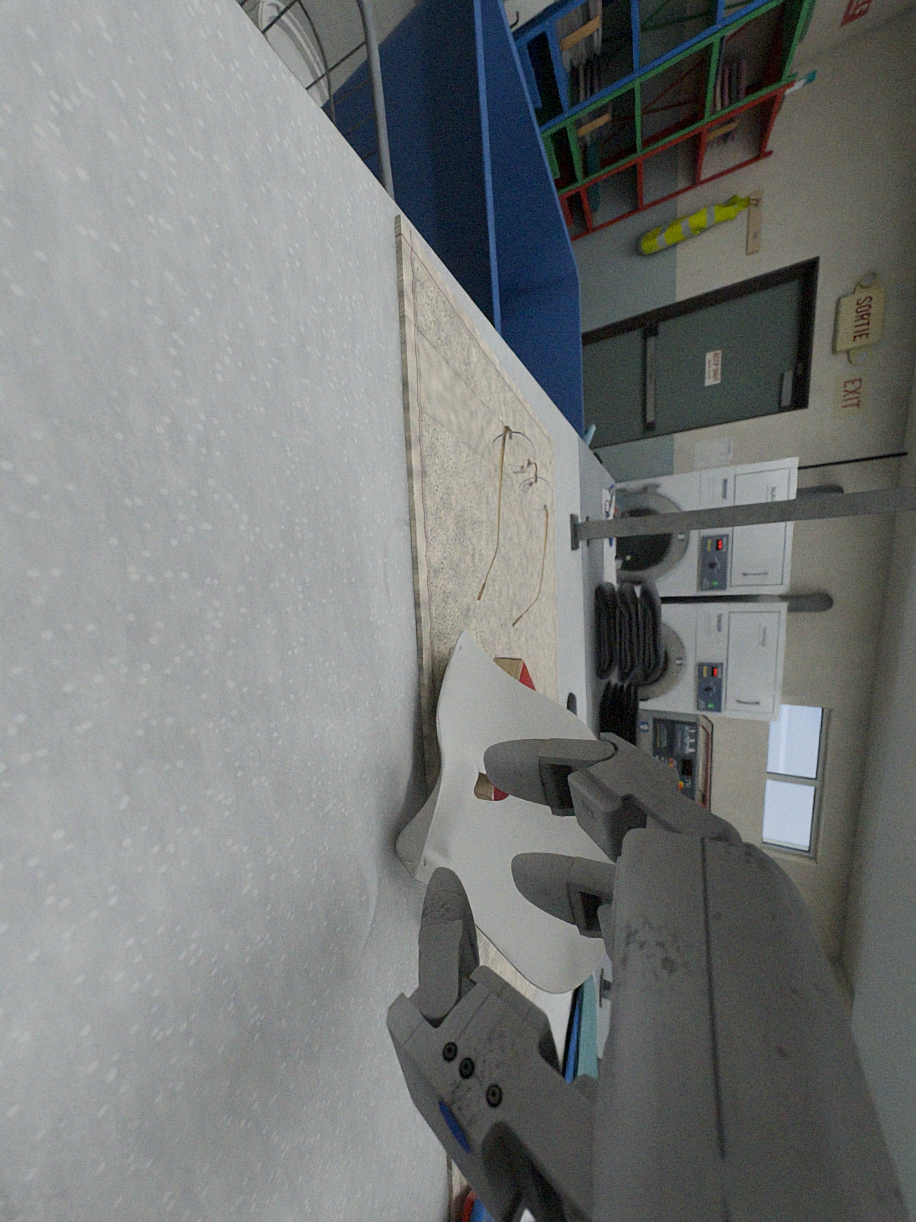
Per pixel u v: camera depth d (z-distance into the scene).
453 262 0.643
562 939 0.213
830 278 2.827
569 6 1.924
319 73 1.012
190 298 0.114
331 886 0.166
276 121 0.140
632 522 0.617
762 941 0.070
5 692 0.082
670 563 2.589
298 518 0.149
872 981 0.769
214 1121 0.121
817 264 2.841
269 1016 0.139
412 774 0.221
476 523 0.292
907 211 2.607
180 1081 0.112
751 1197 0.050
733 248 3.020
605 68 2.407
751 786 3.769
